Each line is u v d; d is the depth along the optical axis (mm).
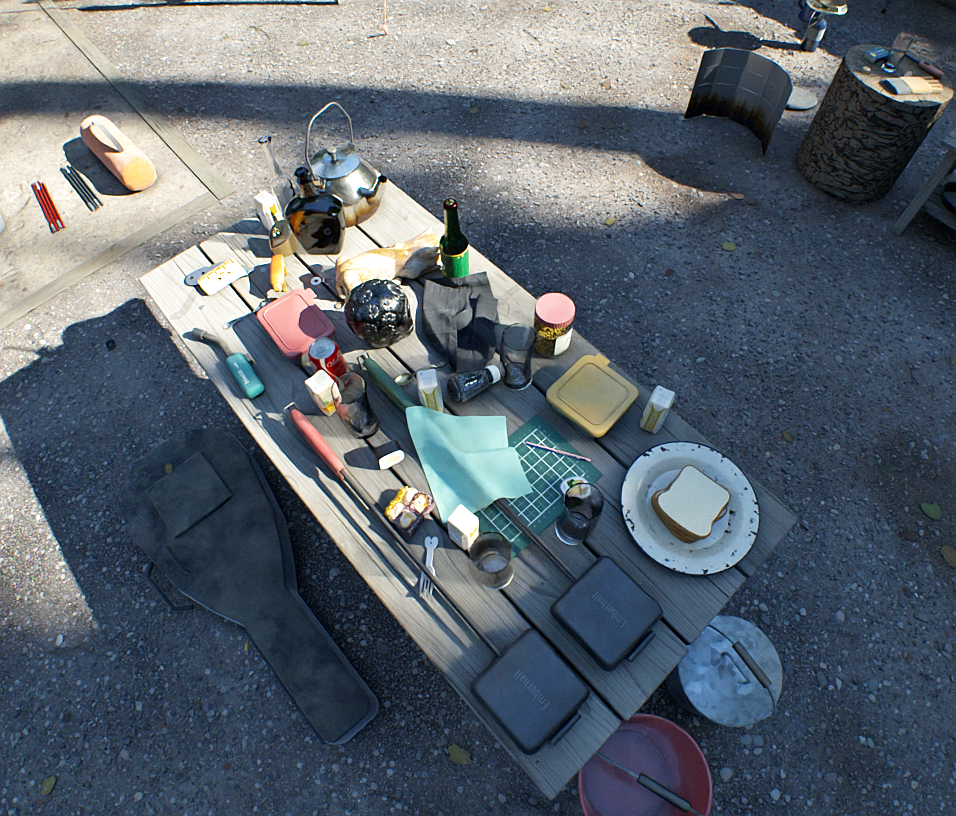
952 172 2478
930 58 3301
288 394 1158
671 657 915
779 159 2718
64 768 1404
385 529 1020
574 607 913
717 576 982
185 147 2717
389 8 3436
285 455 1089
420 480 1068
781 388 2048
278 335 1164
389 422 1128
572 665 915
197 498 1661
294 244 1341
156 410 1976
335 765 1442
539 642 885
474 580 977
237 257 1348
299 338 1163
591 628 897
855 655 1592
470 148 2714
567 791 1424
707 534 978
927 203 2360
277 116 2848
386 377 1114
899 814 1378
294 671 1442
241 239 1378
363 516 1031
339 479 1066
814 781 1428
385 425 1125
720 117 2875
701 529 982
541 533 1020
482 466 1044
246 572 1569
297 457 1088
